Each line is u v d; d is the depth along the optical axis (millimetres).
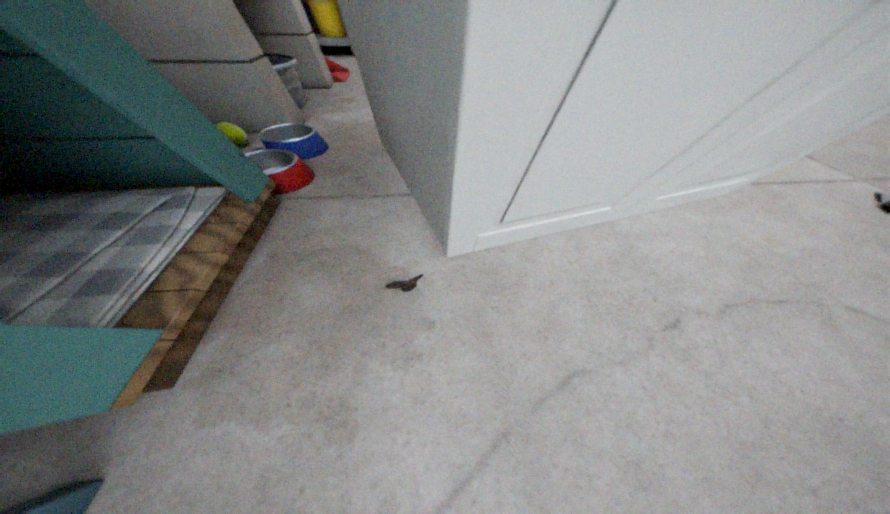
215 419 214
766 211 437
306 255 345
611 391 235
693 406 228
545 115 146
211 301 276
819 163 569
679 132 203
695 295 312
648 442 209
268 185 374
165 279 250
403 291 294
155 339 205
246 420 214
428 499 183
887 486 193
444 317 284
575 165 206
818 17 132
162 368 222
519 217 279
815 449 208
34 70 213
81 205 298
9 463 192
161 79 231
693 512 181
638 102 155
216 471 191
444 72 127
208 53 450
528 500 184
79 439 203
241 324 274
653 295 311
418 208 424
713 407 227
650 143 207
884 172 545
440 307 293
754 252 366
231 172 304
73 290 222
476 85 113
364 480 189
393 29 177
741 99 190
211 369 241
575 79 130
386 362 249
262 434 207
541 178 210
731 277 333
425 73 153
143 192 323
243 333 267
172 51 443
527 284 319
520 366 249
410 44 157
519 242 371
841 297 314
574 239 378
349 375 240
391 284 290
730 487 191
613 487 189
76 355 160
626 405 227
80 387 160
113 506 177
